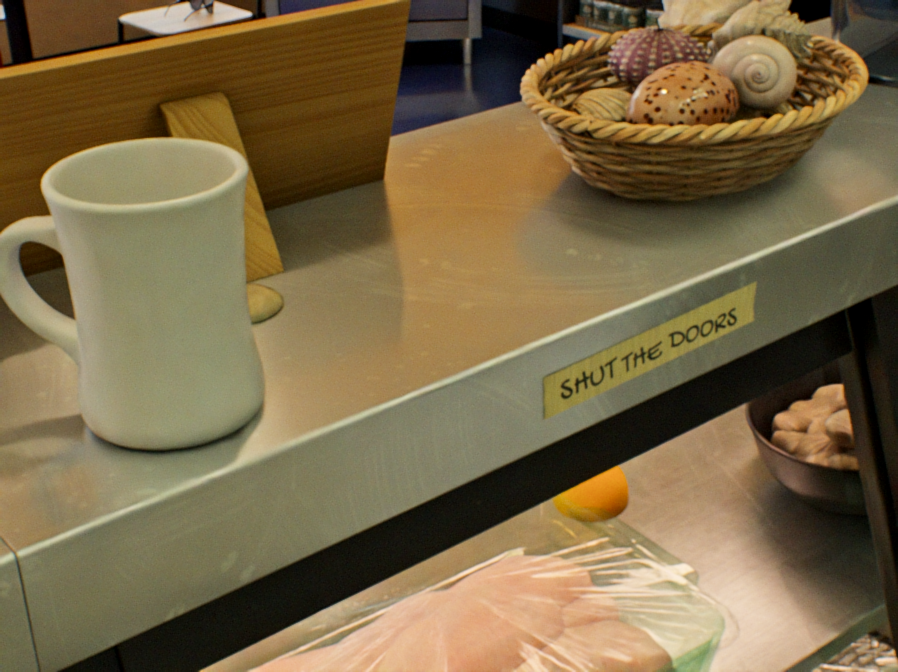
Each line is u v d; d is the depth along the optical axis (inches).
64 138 29.47
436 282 30.46
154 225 22.27
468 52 228.89
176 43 29.71
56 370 27.16
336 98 33.50
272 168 33.68
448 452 27.15
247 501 24.30
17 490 23.31
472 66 229.46
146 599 23.63
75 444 24.61
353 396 25.94
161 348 23.43
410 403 26.01
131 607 23.48
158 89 30.15
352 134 34.60
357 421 25.32
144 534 23.11
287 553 25.35
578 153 33.82
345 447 25.34
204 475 23.61
